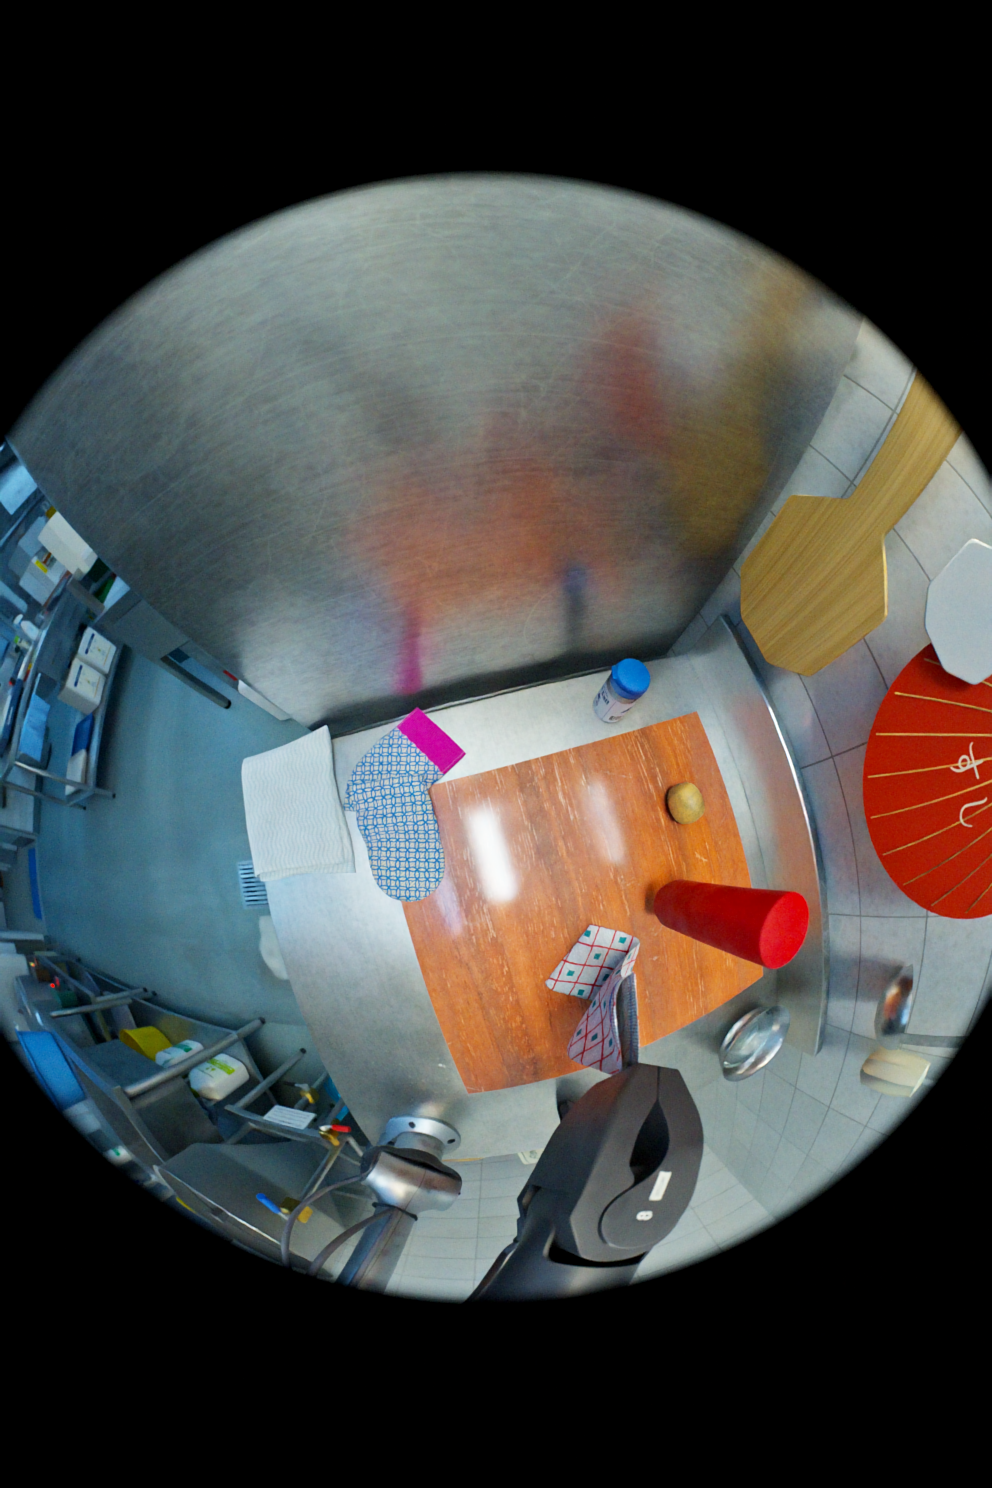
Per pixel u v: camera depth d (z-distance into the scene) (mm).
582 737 391
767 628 244
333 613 231
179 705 1287
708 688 398
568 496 180
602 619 338
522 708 405
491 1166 439
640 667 315
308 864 341
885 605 101
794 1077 146
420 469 142
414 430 117
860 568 112
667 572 274
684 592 312
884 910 124
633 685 308
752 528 212
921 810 89
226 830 1081
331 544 172
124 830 1059
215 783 1147
